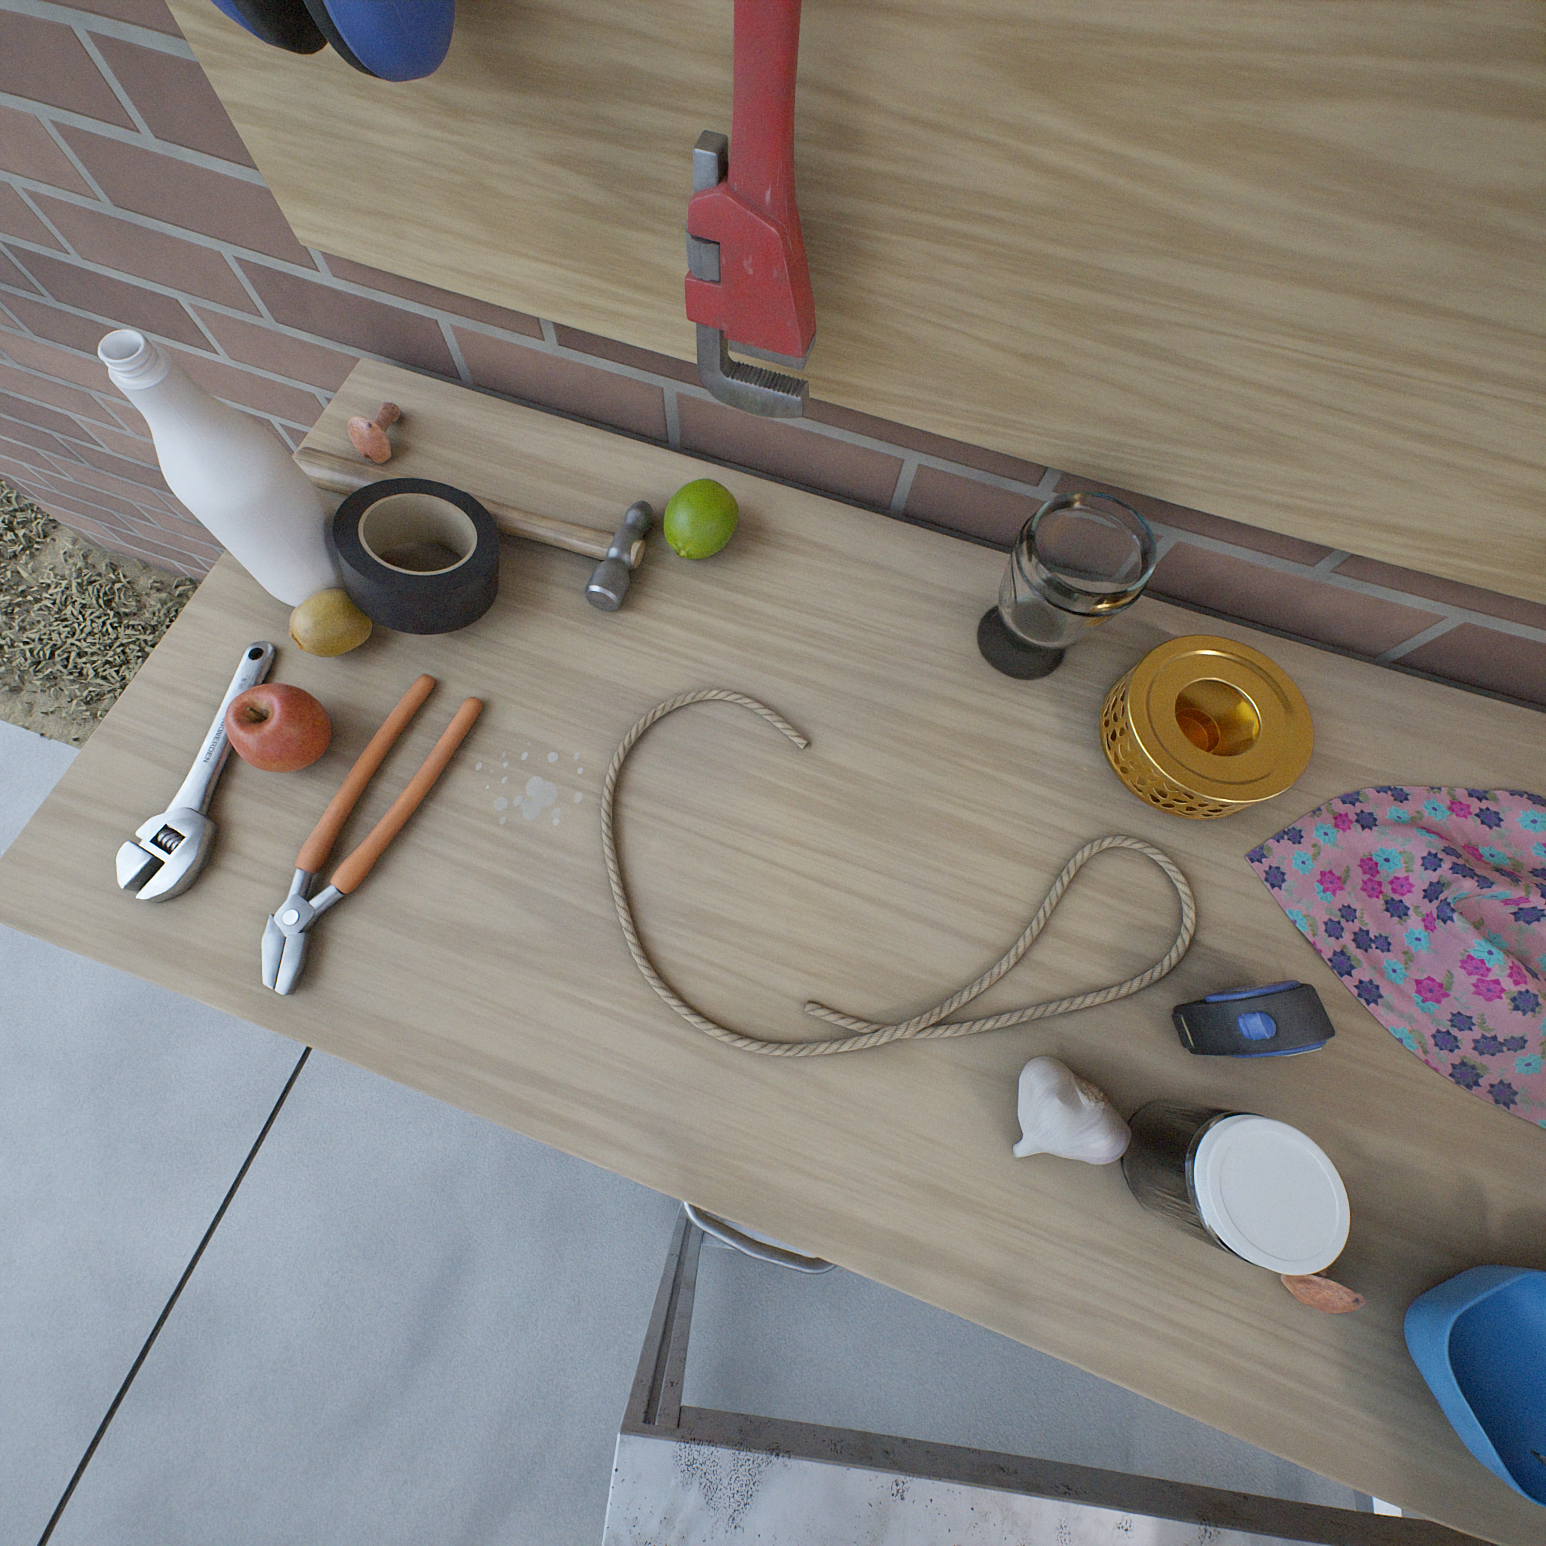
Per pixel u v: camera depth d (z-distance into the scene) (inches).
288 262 25.54
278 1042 50.92
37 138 24.72
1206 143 13.65
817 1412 44.56
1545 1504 15.24
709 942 20.45
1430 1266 18.18
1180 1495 20.75
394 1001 19.80
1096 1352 17.46
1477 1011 19.44
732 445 25.93
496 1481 43.32
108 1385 44.64
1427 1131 19.16
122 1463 43.46
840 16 13.83
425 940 20.34
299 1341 45.39
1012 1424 44.55
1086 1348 17.48
